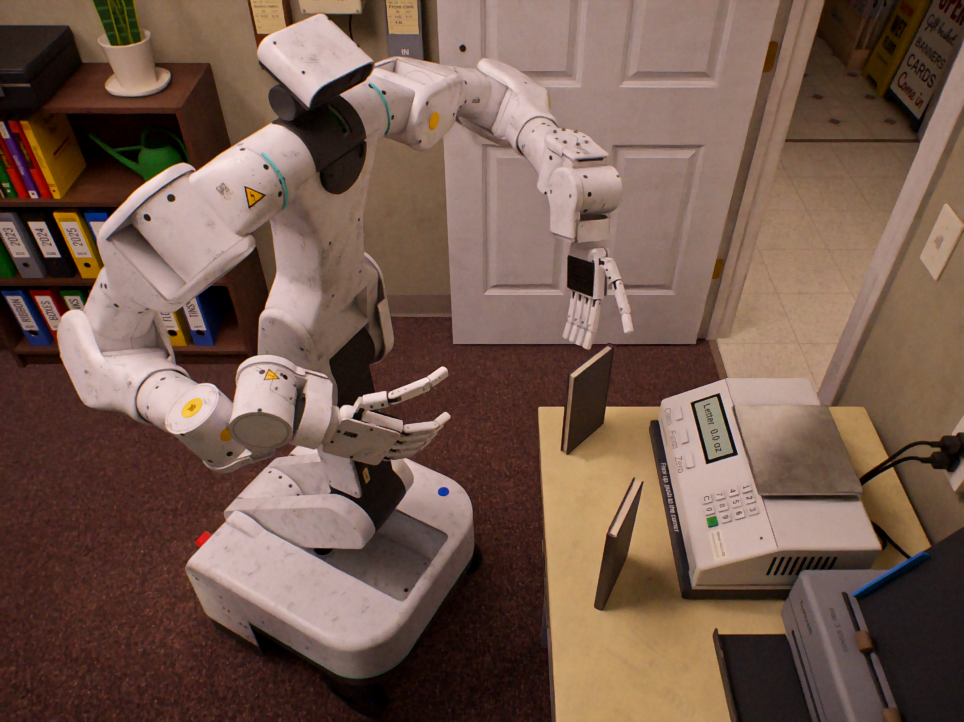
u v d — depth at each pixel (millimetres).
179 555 2239
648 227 2537
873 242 3404
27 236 2461
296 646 1773
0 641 2047
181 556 2237
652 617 1184
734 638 1147
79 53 2318
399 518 1930
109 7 2059
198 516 2338
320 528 1706
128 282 1012
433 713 1917
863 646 1003
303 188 1054
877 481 1376
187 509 2356
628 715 1077
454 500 1926
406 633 1733
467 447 2540
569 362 2837
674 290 2722
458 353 2869
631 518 1135
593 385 1347
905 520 1316
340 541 1696
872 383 1570
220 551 1816
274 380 959
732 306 2829
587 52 2138
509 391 2728
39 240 2446
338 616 1698
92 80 2243
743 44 2125
